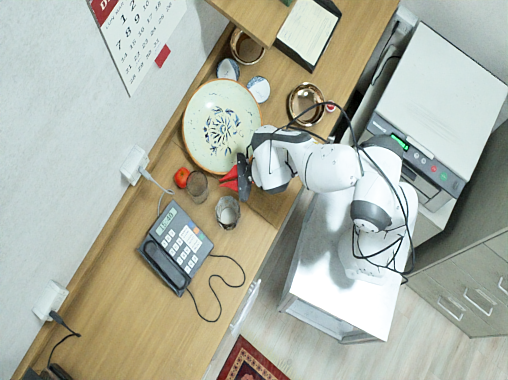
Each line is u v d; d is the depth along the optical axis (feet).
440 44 6.441
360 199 4.036
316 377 8.414
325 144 4.339
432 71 6.351
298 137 4.496
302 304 8.193
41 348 5.488
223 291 5.764
